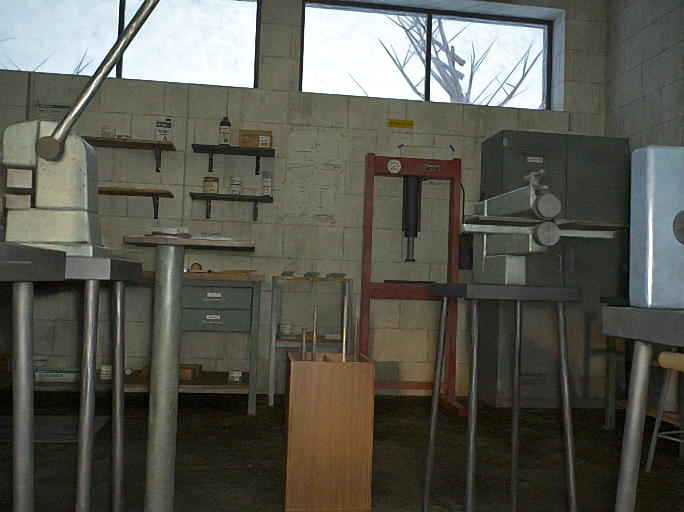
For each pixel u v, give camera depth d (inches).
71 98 178.95
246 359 182.73
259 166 185.17
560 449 130.96
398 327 189.07
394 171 169.68
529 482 107.87
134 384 152.05
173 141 182.29
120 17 190.07
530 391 174.57
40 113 177.60
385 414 159.93
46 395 169.13
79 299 177.19
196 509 88.59
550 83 207.75
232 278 153.23
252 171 185.00
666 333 29.98
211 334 181.67
